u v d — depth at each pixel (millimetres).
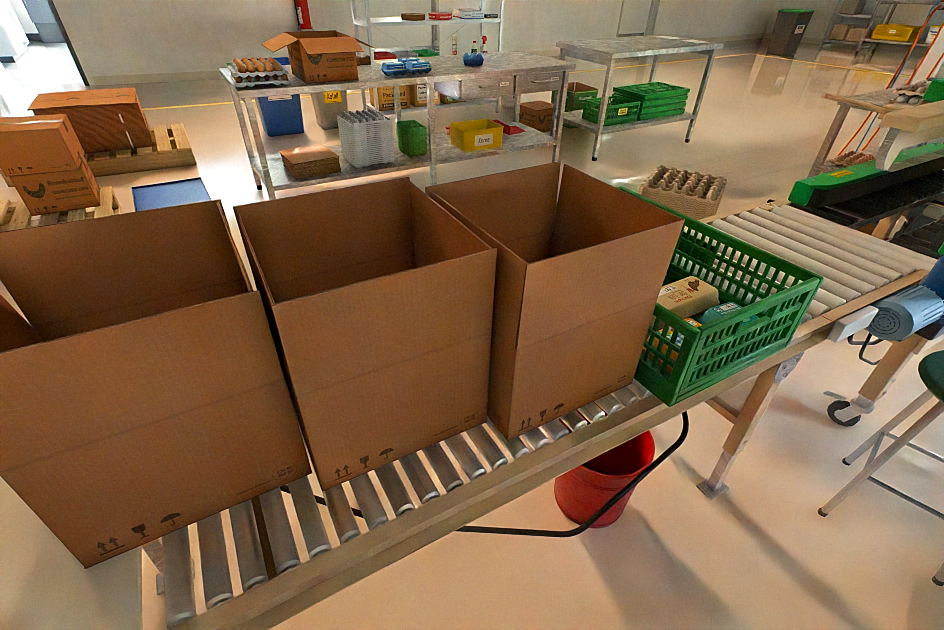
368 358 709
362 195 916
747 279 1447
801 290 1007
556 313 775
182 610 673
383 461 855
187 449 692
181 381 629
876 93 2801
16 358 517
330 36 3098
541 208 1076
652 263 836
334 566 729
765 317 1009
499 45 5259
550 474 950
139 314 871
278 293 934
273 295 931
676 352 1007
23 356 519
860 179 1846
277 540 752
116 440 630
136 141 3853
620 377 1002
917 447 1529
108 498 671
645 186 1938
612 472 1621
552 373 864
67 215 2919
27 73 6599
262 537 820
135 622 662
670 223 797
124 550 731
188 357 615
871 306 1328
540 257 1157
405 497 816
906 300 1337
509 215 1041
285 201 852
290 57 3013
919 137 1481
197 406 663
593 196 985
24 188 2767
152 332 573
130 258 817
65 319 818
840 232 1673
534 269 690
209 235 860
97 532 690
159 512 726
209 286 907
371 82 3001
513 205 1032
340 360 685
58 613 670
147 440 653
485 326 797
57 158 2762
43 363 533
